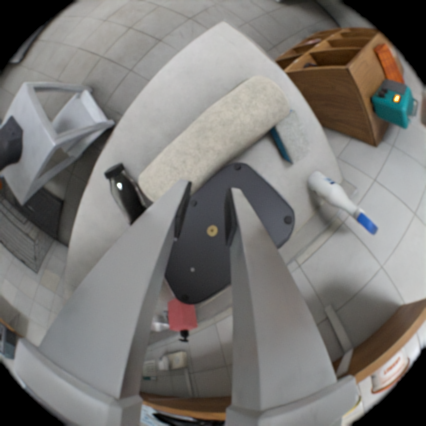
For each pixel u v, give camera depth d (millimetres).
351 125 407
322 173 415
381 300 204
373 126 295
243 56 223
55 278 1065
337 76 260
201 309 679
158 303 624
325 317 320
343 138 500
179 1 393
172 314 564
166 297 604
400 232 222
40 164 362
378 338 115
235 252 57
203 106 281
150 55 709
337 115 441
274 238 225
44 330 612
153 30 570
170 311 580
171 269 273
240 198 77
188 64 224
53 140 347
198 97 268
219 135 238
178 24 572
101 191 333
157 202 62
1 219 676
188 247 273
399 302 148
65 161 765
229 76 249
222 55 219
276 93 204
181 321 515
